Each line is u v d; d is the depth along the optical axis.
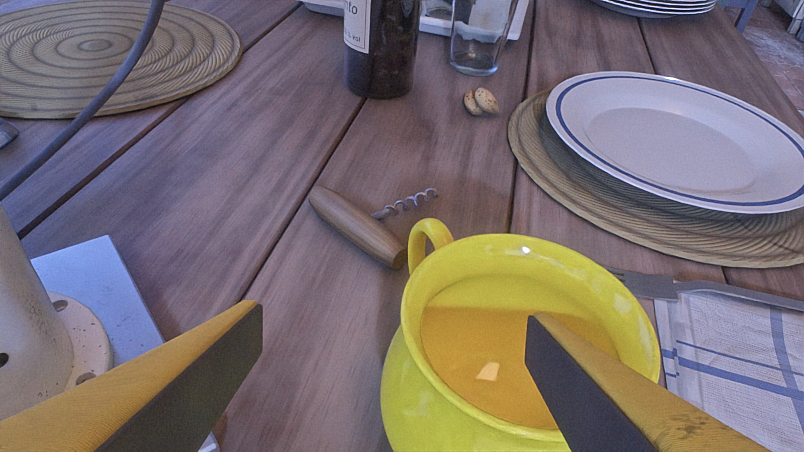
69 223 0.362
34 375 0.224
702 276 0.379
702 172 0.465
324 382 0.287
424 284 0.222
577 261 0.238
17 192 0.381
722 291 0.351
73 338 0.267
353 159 0.452
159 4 0.273
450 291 0.260
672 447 0.057
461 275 0.243
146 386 0.067
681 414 0.065
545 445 0.183
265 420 0.267
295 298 0.330
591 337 0.253
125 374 0.070
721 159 0.485
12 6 0.636
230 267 0.345
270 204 0.397
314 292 0.335
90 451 0.053
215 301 0.322
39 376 0.227
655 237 0.399
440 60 0.627
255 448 0.256
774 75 2.736
